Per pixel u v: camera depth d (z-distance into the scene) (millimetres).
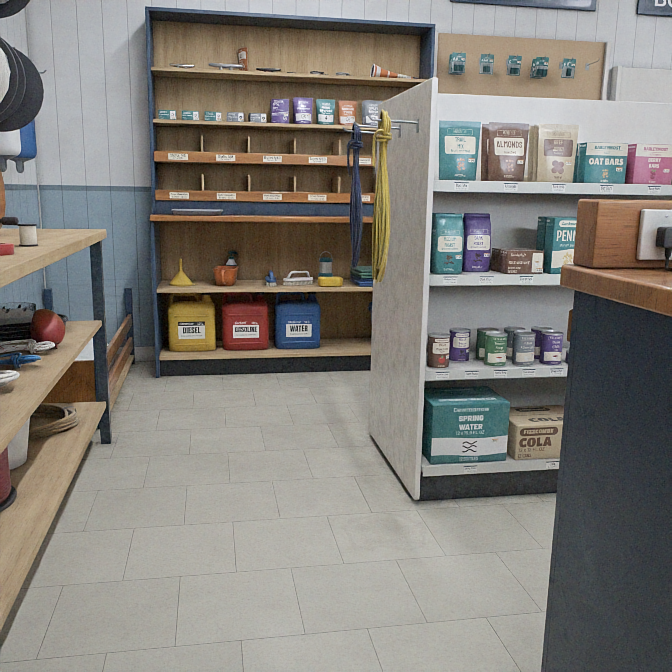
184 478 2565
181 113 4033
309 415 3309
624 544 1104
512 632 1696
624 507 1102
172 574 1926
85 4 3844
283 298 4361
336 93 4160
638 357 1058
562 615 1307
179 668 1549
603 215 1165
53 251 1819
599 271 1142
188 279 3991
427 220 2176
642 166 2325
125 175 4063
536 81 4343
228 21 3904
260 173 4180
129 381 3837
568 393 1270
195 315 3996
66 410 2589
